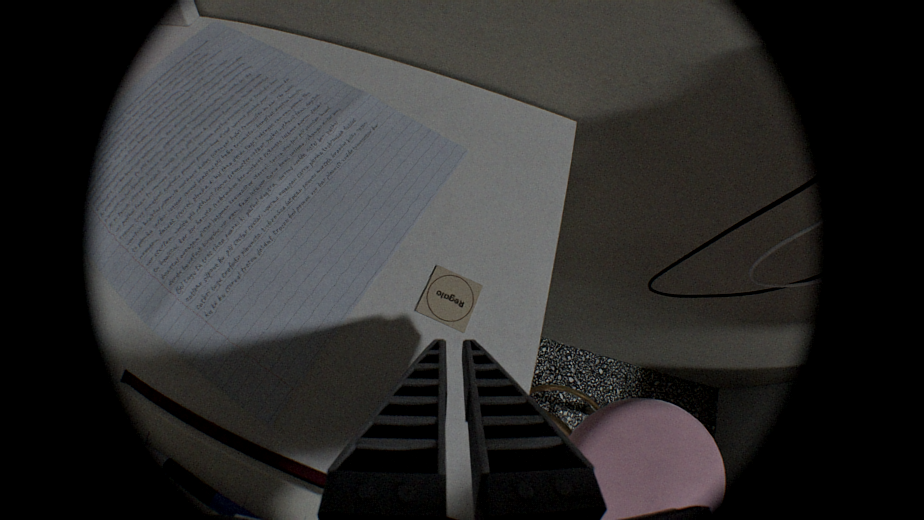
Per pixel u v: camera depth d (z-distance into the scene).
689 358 0.795
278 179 0.207
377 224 0.207
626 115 0.255
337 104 0.240
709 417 0.978
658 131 0.257
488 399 0.117
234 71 0.241
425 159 0.232
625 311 0.630
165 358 0.159
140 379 0.151
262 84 0.238
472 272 0.205
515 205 0.229
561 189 0.241
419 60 0.267
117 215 0.182
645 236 0.393
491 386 0.125
